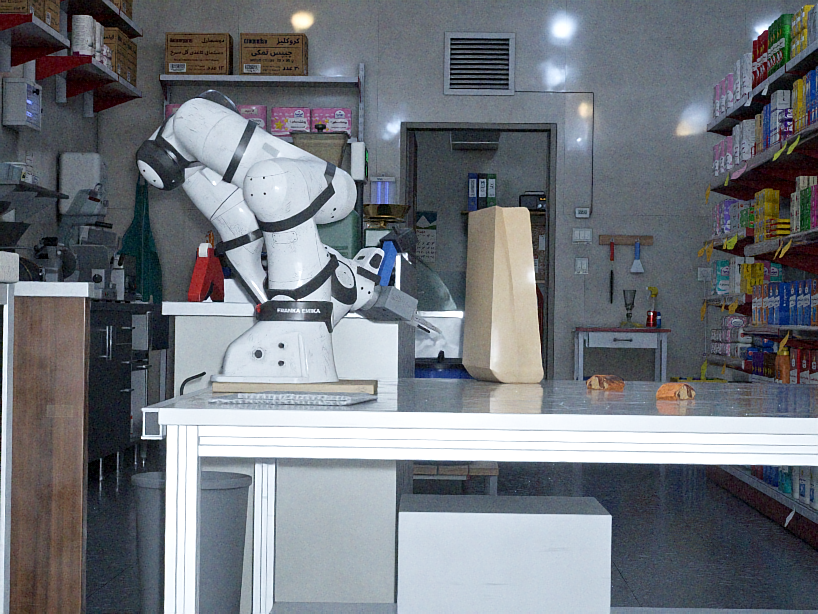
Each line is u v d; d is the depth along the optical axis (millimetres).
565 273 12042
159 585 4435
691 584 6087
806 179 7576
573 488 9479
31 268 8367
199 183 3548
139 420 10650
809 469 7352
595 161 12040
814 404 3034
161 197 12119
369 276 3658
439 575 3260
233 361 3254
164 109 12062
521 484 9668
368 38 12086
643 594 5851
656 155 12029
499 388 3528
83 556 3136
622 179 12035
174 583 2625
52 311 3128
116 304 9479
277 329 3248
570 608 3257
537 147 16296
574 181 12044
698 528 7733
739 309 10262
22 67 10047
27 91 9948
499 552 3259
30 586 3127
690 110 12025
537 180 16295
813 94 7350
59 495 3126
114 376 9584
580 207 12042
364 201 12082
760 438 2618
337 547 4722
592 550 3257
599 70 12043
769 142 8345
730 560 6711
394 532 4719
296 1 12101
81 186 10913
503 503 3434
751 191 10263
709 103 12021
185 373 4736
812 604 5692
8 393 2247
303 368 3229
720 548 7064
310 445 2635
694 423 2609
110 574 6122
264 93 12104
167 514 2626
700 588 5999
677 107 12027
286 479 4727
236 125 3343
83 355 3126
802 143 7524
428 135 16324
